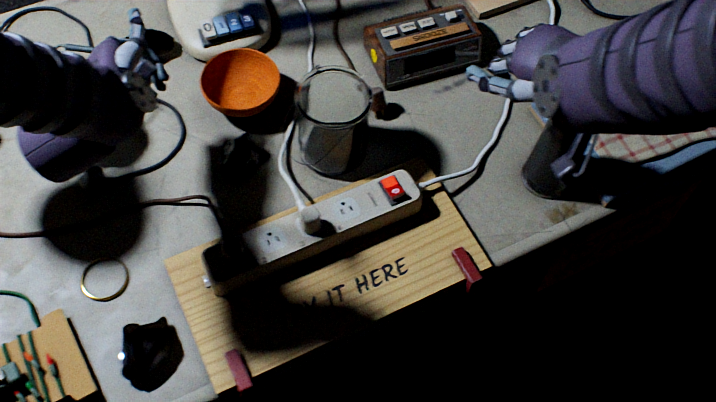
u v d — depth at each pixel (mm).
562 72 509
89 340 928
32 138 717
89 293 960
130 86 708
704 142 1112
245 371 891
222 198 1044
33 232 995
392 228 1016
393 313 957
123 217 1020
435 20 1161
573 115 513
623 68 429
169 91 1137
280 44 1197
